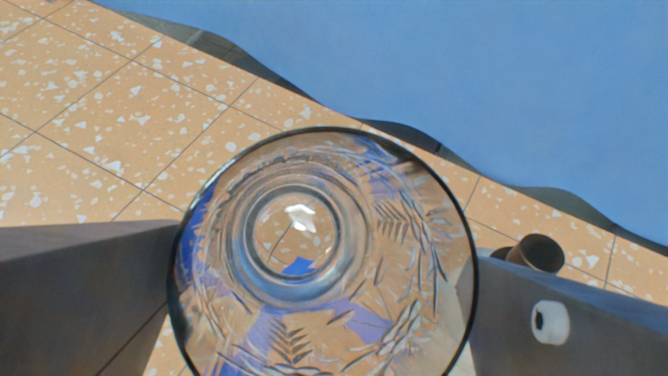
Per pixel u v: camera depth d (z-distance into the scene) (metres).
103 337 0.075
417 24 0.402
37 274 0.055
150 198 0.407
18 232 0.068
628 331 0.058
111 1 0.553
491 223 0.421
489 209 0.430
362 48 0.425
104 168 0.422
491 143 0.429
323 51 0.447
